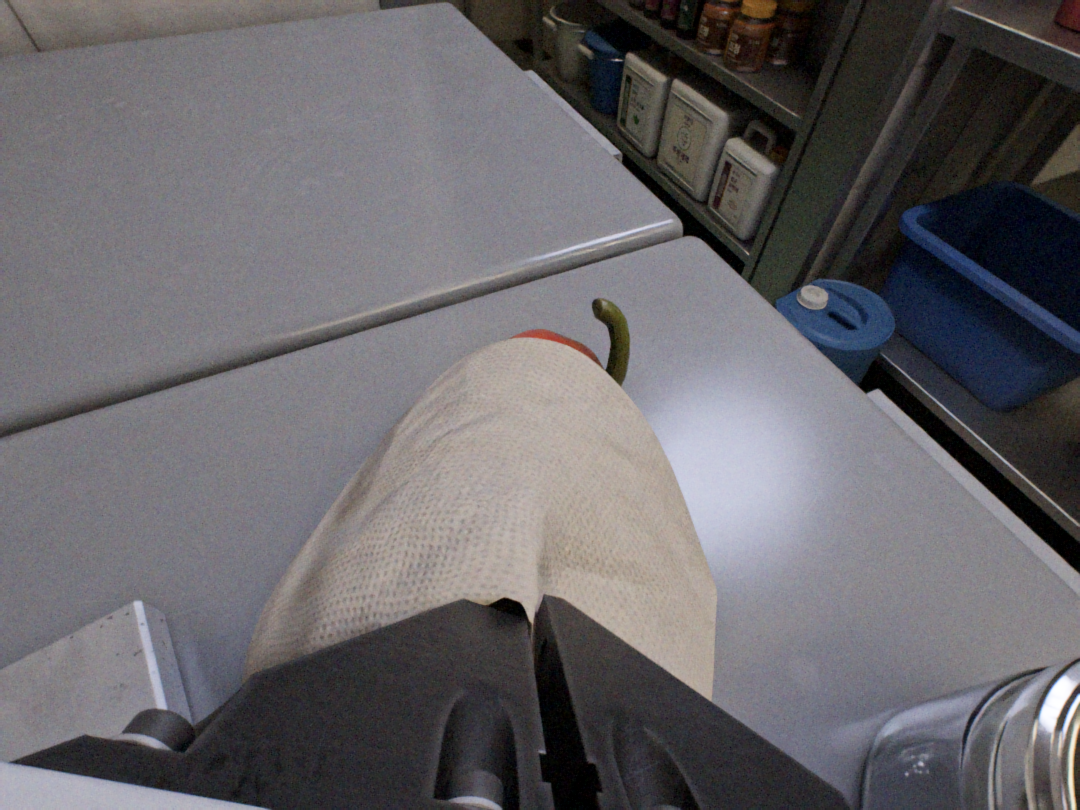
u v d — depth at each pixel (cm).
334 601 11.1
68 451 23.1
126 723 15.6
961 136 126.1
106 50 48.1
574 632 9.0
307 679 5.8
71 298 28.8
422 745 5.2
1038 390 113.5
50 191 34.7
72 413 25.4
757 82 136.3
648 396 25.8
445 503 11.7
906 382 128.9
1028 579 20.8
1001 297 108.4
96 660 16.6
